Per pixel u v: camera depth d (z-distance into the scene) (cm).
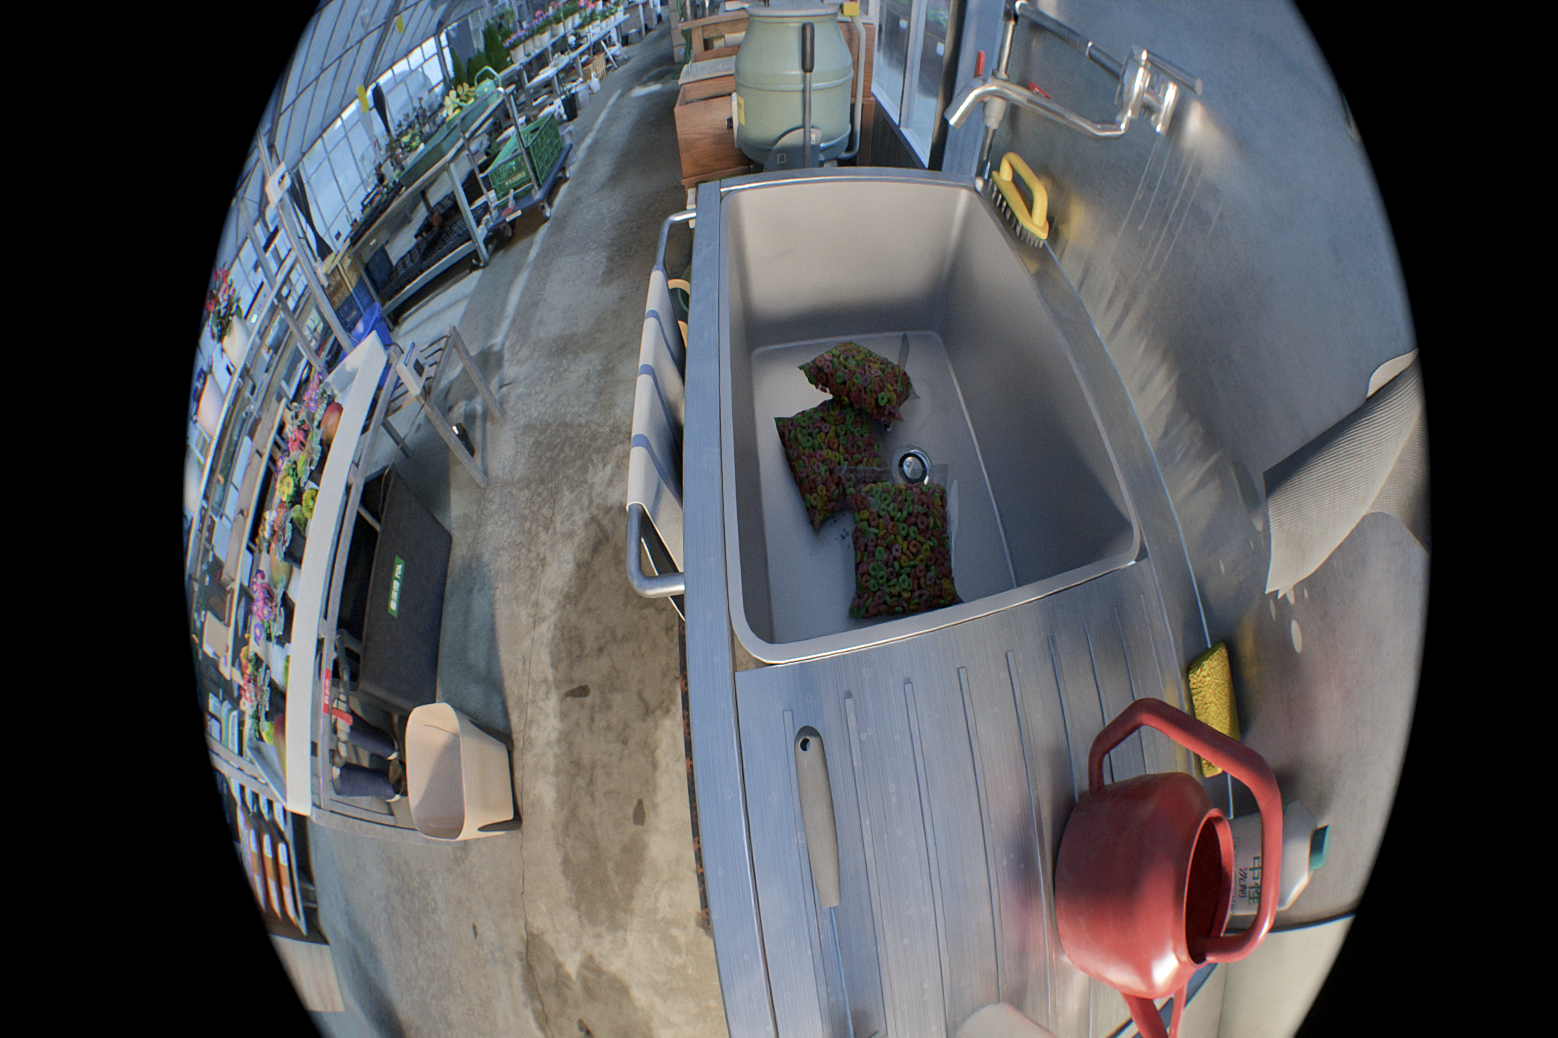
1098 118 35.8
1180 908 11.7
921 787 28.9
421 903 67.4
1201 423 31.5
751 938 24.1
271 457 149.7
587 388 147.3
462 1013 53.7
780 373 80.6
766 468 72.6
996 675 32.3
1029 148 53.8
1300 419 15.9
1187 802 15.4
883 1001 22.2
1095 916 18.1
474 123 147.1
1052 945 22.5
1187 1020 13.2
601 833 91.1
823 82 80.9
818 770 27.8
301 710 29.1
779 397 78.4
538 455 135.9
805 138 82.1
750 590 41.2
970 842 27.2
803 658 32.7
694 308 47.1
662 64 348.0
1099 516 43.4
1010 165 55.7
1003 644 33.3
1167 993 10.5
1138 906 14.4
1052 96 43.3
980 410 72.6
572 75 317.6
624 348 154.7
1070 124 27.3
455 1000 55.2
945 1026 21.0
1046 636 33.4
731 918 24.7
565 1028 64.0
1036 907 24.4
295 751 23.6
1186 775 17.1
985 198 60.5
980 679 32.2
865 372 65.9
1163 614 33.3
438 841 69.7
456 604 112.6
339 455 52.0
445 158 126.5
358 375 58.1
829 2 72.0
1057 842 26.4
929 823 27.8
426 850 76.8
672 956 79.5
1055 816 27.3
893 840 27.6
